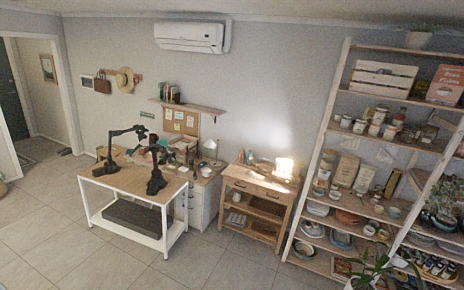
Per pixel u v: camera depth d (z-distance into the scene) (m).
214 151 2.894
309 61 2.084
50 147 4.354
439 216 1.705
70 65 3.574
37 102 4.422
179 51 2.633
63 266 2.109
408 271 1.867
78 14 3.100
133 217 2.495
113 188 2.150
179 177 2.406
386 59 1.822
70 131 3.930
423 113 1.837
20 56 4.132
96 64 3.304
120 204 2.671
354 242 2.229
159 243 2.322
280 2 1.517
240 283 2.146
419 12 1.306
